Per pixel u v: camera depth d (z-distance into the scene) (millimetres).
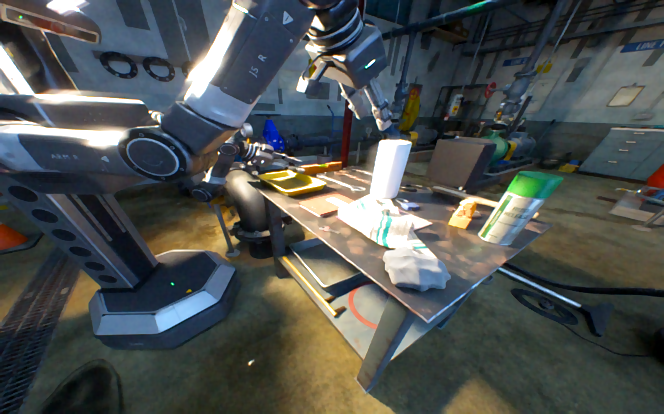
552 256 1426
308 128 3703
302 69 3141
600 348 863
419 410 669
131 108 555
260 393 700
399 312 408
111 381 721
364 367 642
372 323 742
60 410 648
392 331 450
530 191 398
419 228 534
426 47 4090
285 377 744
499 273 1260
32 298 1027
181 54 2395
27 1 351
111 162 302
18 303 999
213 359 791
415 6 3533
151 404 667
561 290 1148
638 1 2911
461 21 3916
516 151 2987
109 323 712
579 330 934
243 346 837
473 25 4340
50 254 1325
